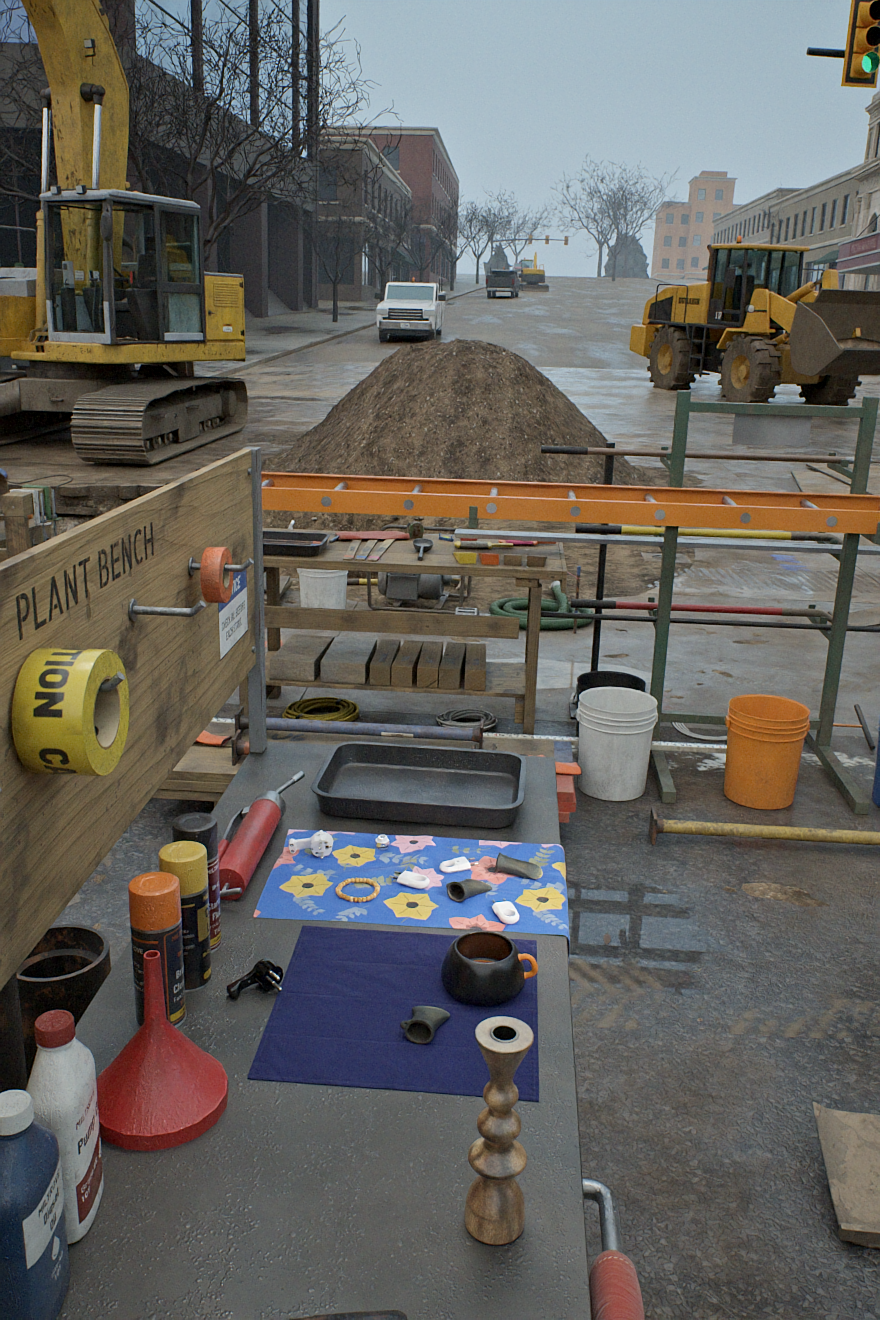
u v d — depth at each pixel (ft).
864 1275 7.042
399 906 5.758
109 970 7.326
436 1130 4.189
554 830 6.667
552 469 36.964
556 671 18.886
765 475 44.048
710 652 20.234
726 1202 7.595
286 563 14.682
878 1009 9.788
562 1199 3.878
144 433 42.246
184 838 5.091
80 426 40.166
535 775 7.459
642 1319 3.524
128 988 5.007
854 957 10.583
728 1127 8.304
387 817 6.705
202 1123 4.127
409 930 5.542
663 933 10.905
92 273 44.287
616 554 28.383
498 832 6.621
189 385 45.482
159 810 13.265
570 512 13.199
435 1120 4.240
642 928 10.984
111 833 4.877
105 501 37.208
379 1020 4.823
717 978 10.183
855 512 12.947
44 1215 3.221
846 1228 7.212
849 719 16.988
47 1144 3.275
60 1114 3.474
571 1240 3.706
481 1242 3.688
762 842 12.880
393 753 7.477
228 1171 3.961
